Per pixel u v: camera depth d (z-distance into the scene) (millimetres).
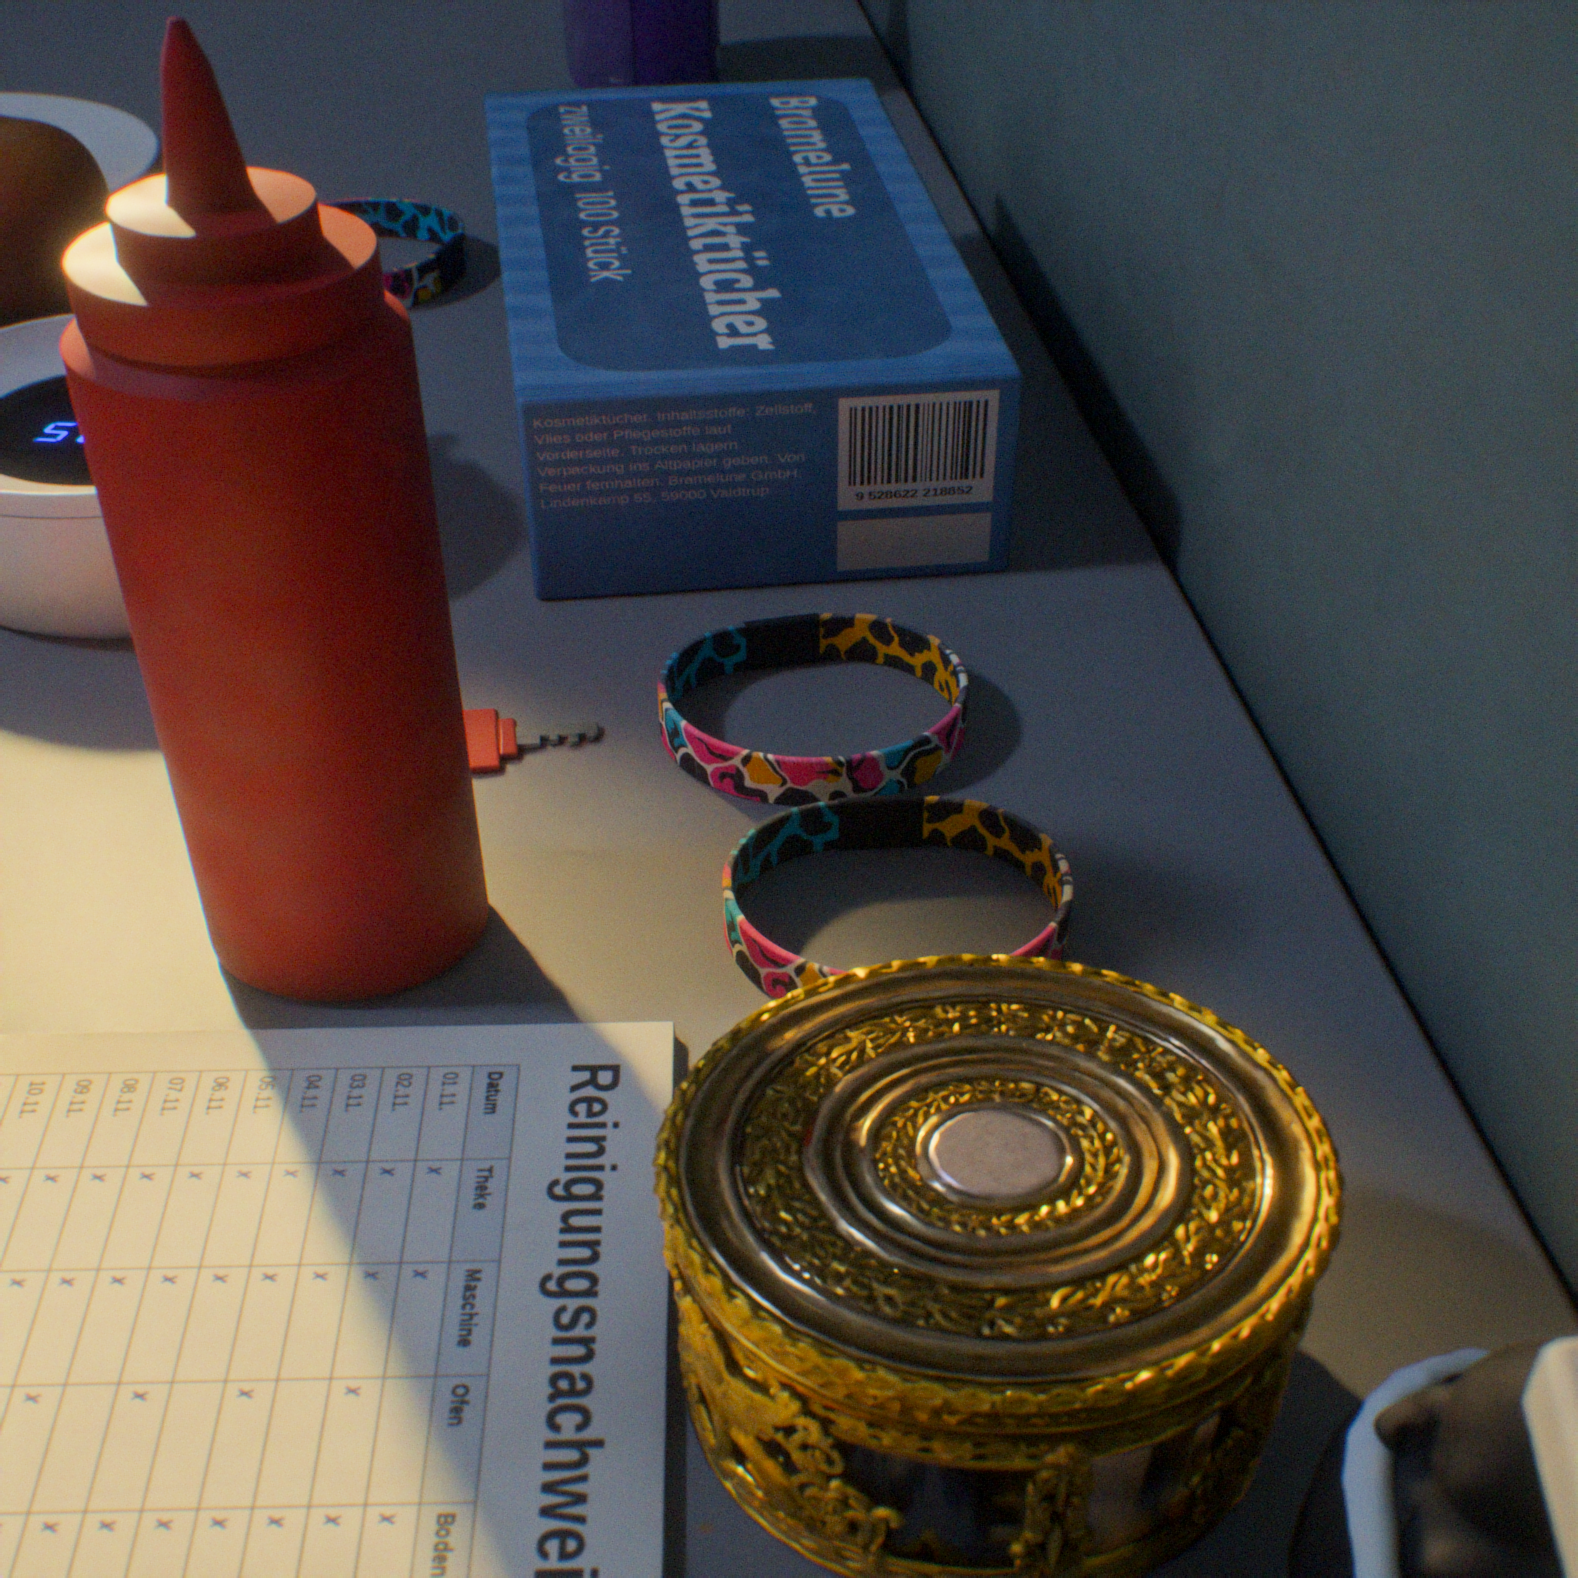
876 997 373
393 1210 411
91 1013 459
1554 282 373
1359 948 476
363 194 813
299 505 379
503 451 655
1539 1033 408
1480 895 428
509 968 470
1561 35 361
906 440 568
